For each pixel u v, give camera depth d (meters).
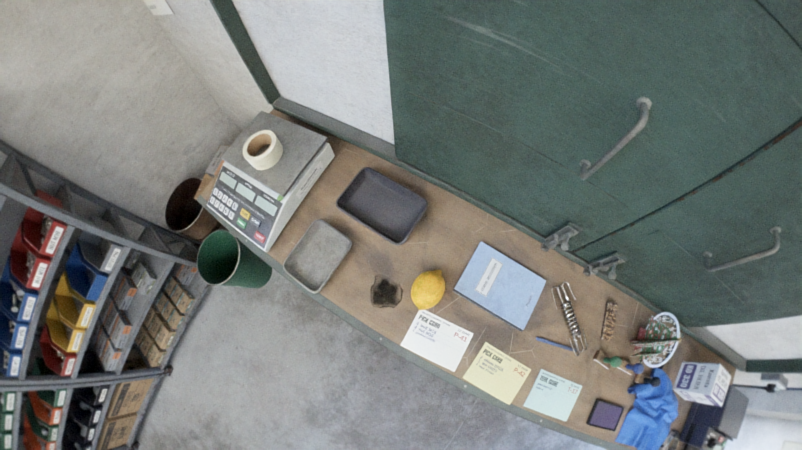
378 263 0.649
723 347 0.411
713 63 0.115
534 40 0.235
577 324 0.539
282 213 0.641
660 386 0.450
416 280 0.579
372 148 0.678
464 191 0.628
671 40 0.134
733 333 0.365
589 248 0.505
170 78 0.931
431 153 0.566
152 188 1.122
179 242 1.464
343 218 0.695
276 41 0.530
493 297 0.597
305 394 1.274
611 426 0.442
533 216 0.543
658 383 0.418
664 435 0.393
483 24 0.252
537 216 0.534
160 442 1.054
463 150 0.494
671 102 0.179
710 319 0.366
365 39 0.413
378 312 0.605
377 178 0.717
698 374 0.395
